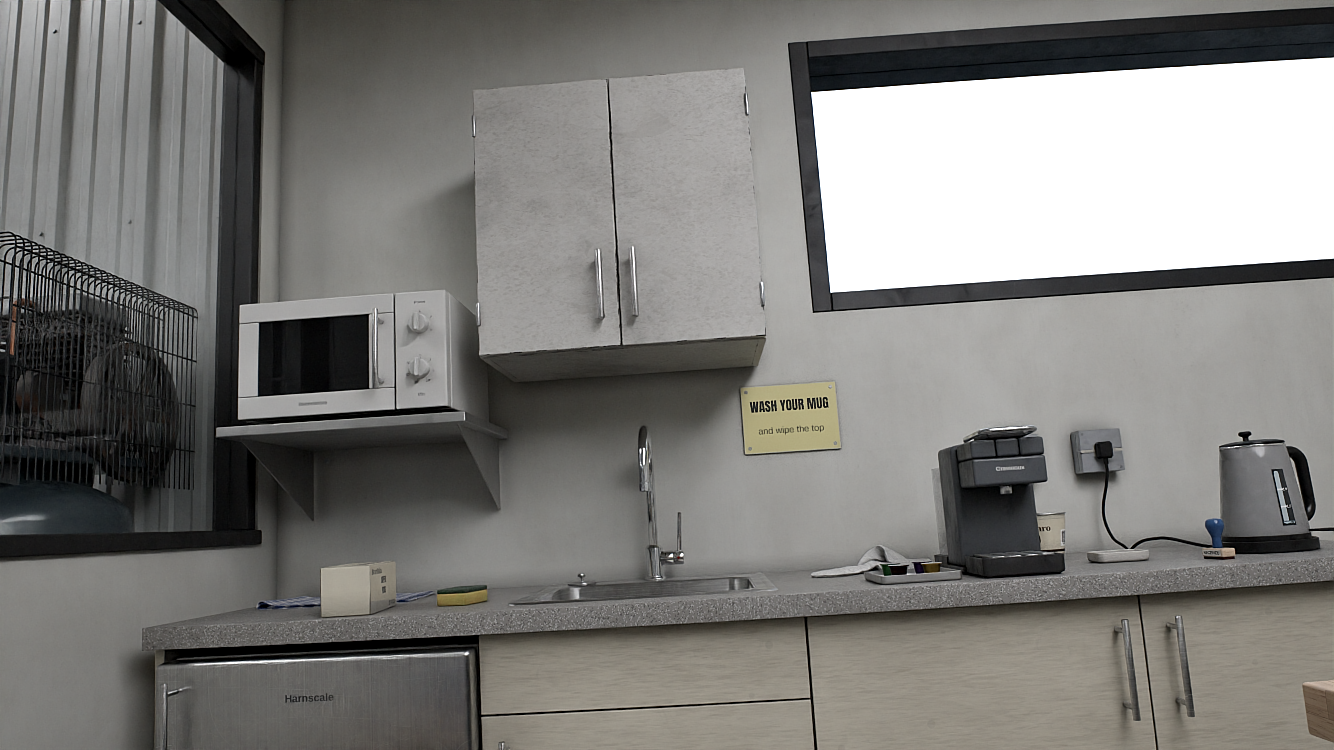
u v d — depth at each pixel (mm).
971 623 1545
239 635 1565
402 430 1920
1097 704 1514
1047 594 1508
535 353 1905
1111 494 2145
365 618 1559
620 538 2188
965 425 2189
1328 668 1503
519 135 1964
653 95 1963
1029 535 1689
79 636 1495
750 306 1878
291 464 2116
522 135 1963
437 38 2422
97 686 1530
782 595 1530
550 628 1541
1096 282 2224
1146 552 1719
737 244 1900
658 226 1915
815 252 2271
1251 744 1490
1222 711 1501
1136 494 2142
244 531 2049
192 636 1569
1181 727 1501
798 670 1548
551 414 2244
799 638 1556
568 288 1903
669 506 2194
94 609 1538
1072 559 1894
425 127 2383
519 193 1942
